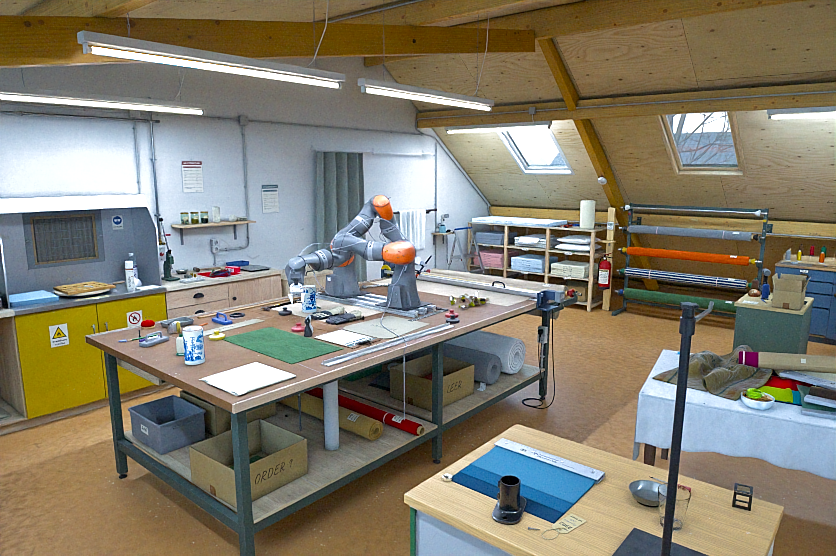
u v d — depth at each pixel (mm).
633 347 6242
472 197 9129
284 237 6456
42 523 3048
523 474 1836
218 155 5723
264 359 2970
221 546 2885
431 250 8494
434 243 8517
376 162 7417
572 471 1834
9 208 4093
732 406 2832
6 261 4349
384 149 7500
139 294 4636
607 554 1452
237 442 2539
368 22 4495
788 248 7380
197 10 3787
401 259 3855
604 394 4912
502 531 1548
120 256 5001
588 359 5837
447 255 8806
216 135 5681
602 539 1512
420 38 4334
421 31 4333
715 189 6916
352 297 4321
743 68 5225
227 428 3524
